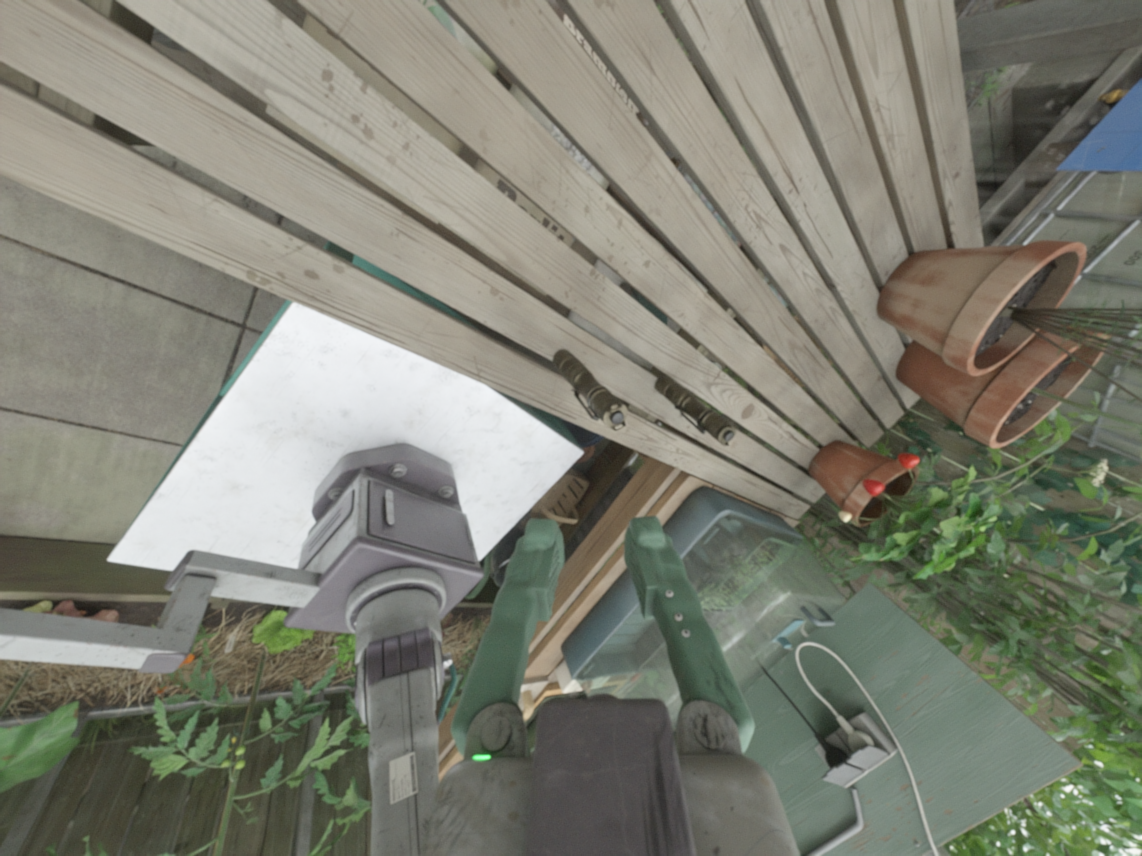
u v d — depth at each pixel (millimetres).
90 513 1051
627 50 319
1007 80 1475
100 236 782
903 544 680
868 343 701
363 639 447
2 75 225
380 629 445
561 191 357
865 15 379
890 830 751
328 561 491
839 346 666
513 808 90
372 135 286
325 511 597
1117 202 1183
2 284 767
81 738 1292
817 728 876
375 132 286
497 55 289
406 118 288
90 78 226
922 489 2219
